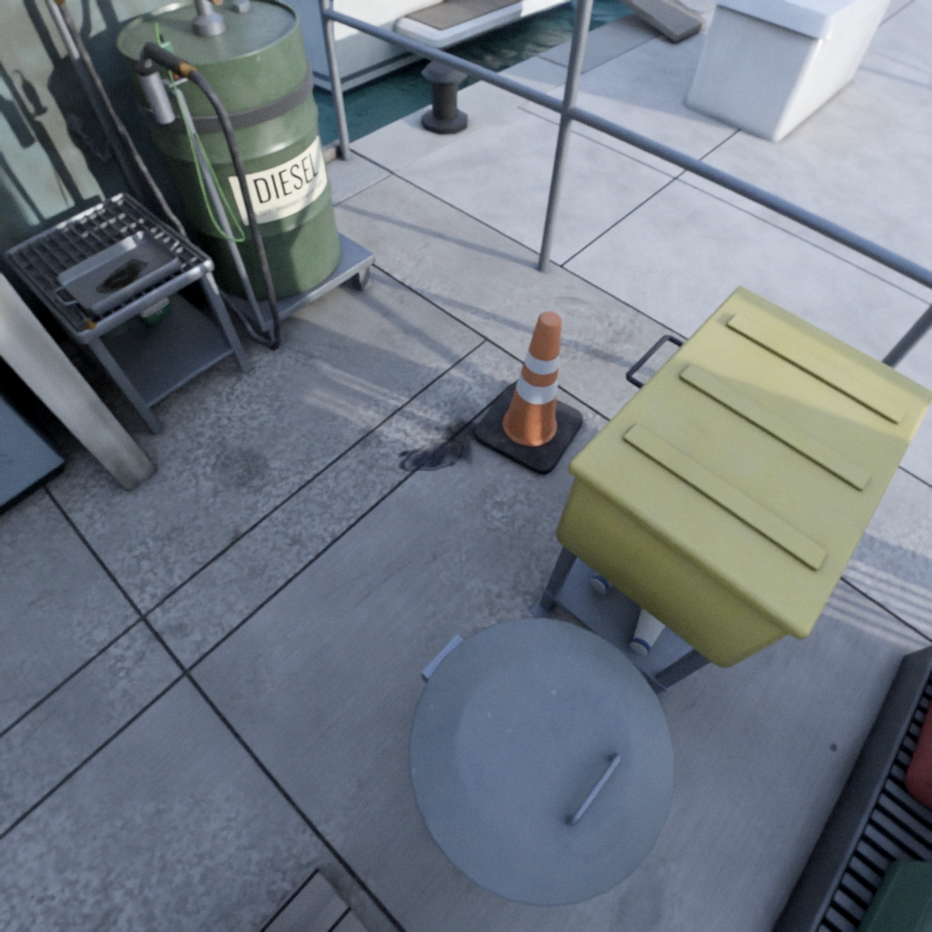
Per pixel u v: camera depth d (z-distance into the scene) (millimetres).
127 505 1589
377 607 1449
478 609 1453
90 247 1541
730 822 1199
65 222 1591
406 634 1414
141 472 1607
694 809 1213
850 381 978
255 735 1277
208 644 1386
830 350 1028
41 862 1121
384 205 2388
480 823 707
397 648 1394
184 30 1385
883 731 1245
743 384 976
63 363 1240
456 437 1741
